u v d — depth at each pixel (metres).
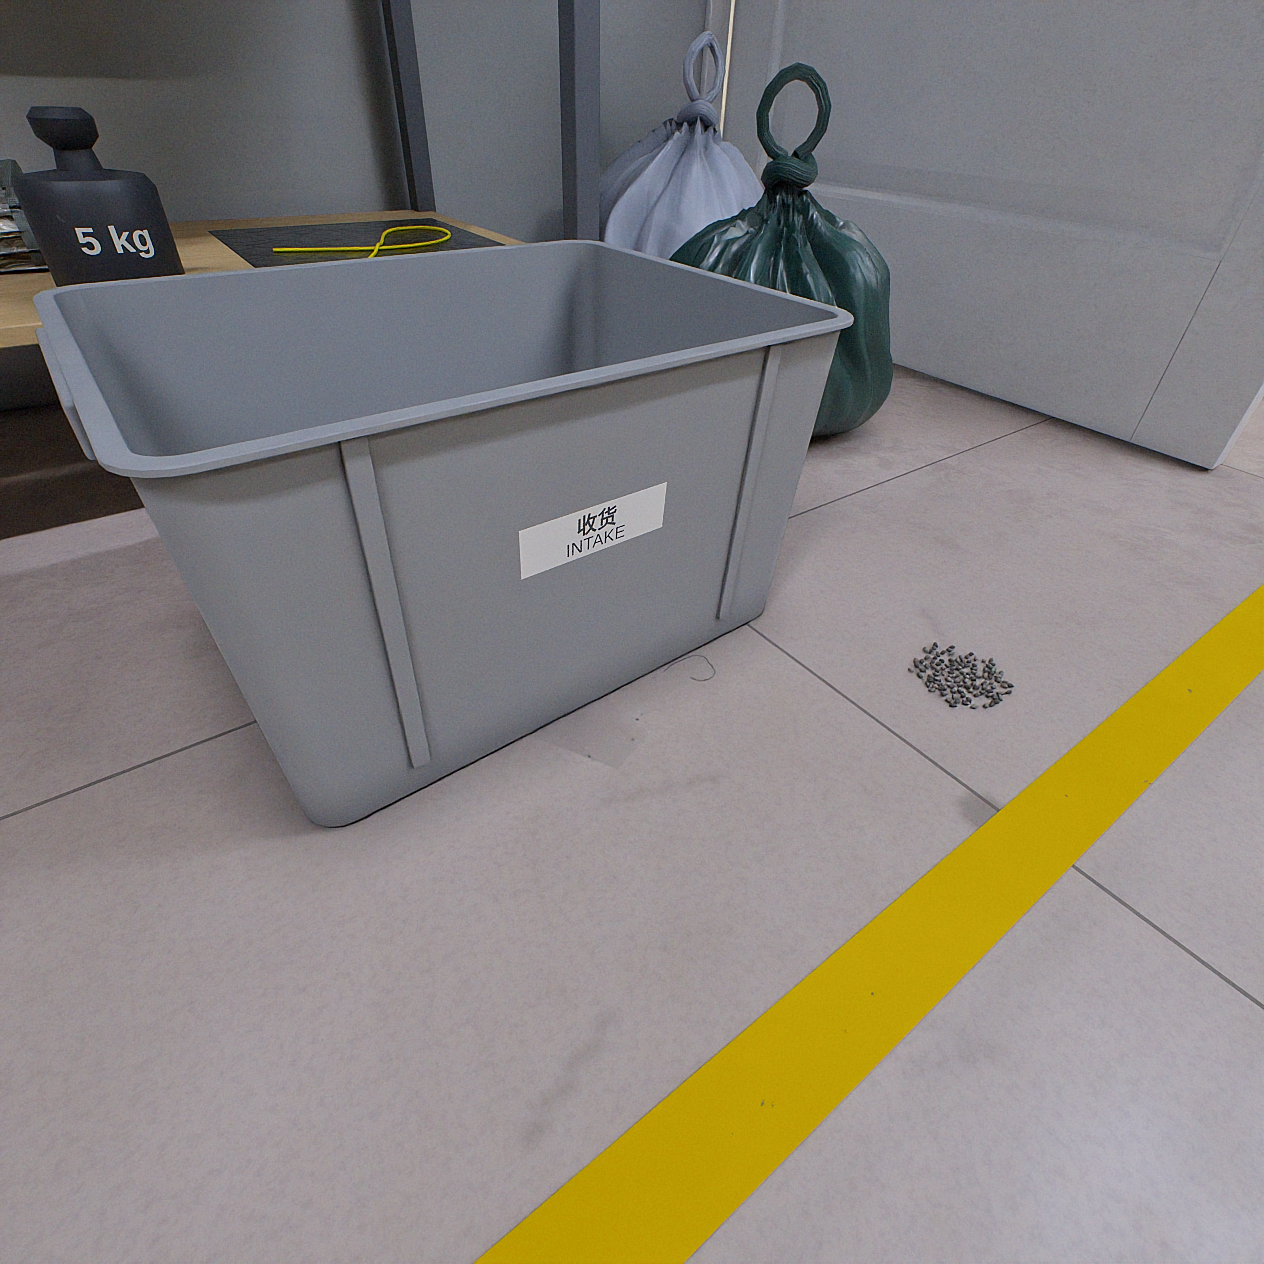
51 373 0.334
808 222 0.819
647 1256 0.282
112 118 0.856
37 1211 0.286
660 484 0.441
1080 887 0.423
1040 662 0.593
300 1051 0.336
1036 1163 0.312
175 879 0.405
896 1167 0.309
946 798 0.473
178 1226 0.284
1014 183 0.982
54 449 0.848
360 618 0.354
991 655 0.598
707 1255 0.283
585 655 0.492
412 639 0.383
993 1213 0.297
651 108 1.249
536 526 0.394
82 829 0.429
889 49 1.054
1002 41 0.935
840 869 0.427
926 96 1.035
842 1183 0.303
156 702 0.517
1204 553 0.750
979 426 1.021
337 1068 0.331
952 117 1.016
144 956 0.370
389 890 0.405
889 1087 0.333
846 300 0.812
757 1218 0.293
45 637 0.571
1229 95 0.780
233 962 0.369
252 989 0.358
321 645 0.348
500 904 0.400
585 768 0.482
